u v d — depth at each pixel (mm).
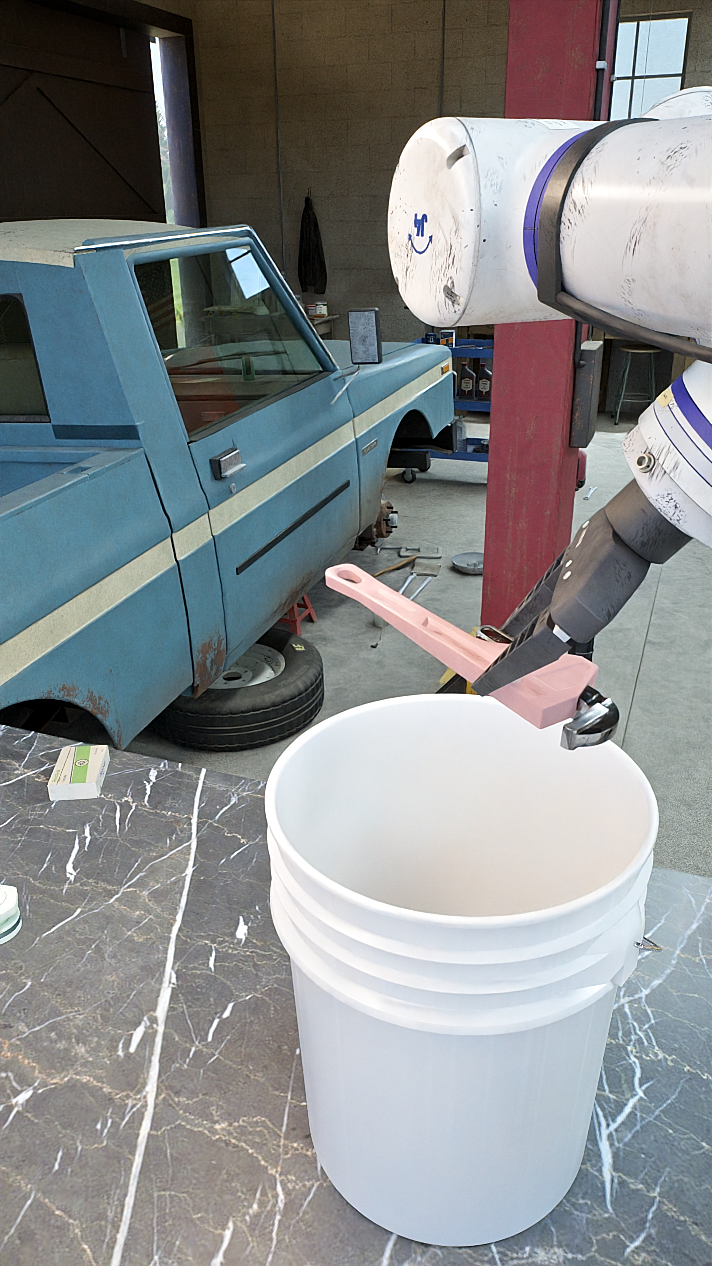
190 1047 938
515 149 440
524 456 2436
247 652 3470
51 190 7128
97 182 7620
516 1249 753
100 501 2066
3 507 1841
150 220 8314
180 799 1333
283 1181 808
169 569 2299
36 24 6743
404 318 8486
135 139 8012
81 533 2002
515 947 601
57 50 6980
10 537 1817
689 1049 929
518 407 2391
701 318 358
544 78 2076
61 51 7021
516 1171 717
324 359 3219
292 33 7858
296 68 7960
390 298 8459
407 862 914
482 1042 640
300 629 3938
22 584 1836
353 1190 771
